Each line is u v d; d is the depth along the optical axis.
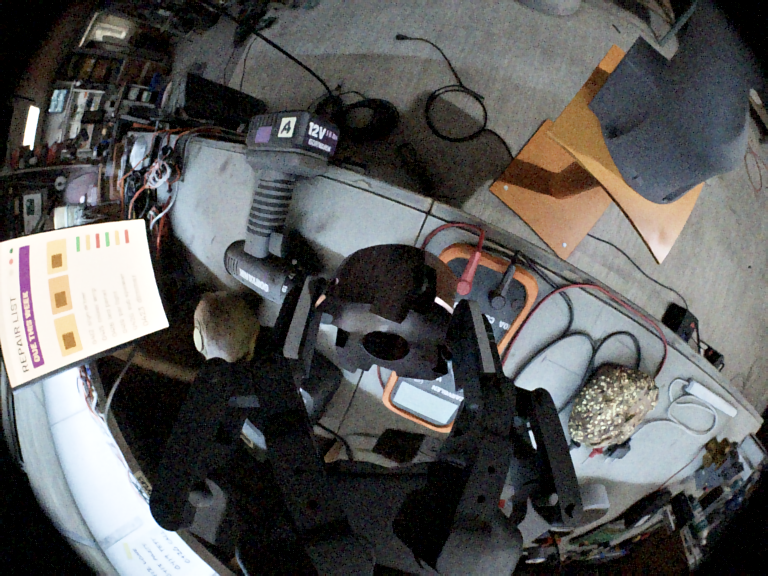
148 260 0.284
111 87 1.049
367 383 0.284
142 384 0.309
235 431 0.057
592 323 0.180
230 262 0.261
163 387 0.374
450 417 0.206
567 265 0.183
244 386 0.058
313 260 0.277
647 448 0.150
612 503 0.171
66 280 0.120
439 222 0.219
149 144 0.505
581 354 0.187
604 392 0.155
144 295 0.262
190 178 0.371
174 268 0.463
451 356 0.094
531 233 0.868
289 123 0.183
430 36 0.808
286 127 0.185
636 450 0.159
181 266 0.422
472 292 0.180
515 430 0.078
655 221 0.245
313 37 1.008
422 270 0.083
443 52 0.814
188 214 0.389
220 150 0.318
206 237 0.366
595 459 0.187
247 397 0.058
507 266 0.165
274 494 0.395
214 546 0.110
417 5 0.768
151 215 0.414
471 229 0.210
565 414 0.200
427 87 0.886
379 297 0.079
